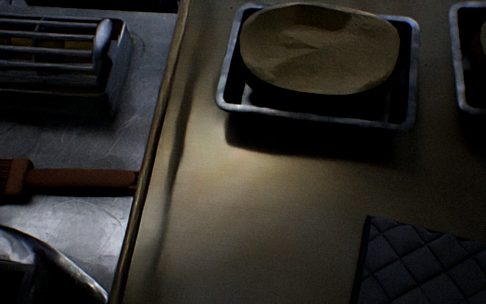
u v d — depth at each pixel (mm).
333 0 580
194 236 468
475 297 402
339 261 449
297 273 447
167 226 474
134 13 792
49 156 690
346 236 459
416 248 422
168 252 463
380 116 509
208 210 478
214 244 463
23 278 417
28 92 677
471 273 410
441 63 533
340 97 464
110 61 685
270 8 503
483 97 511
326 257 452
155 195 488
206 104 529
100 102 677
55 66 663
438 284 408
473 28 536
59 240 637
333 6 503
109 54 675
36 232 643
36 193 667
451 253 418
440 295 404
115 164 678
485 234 452
